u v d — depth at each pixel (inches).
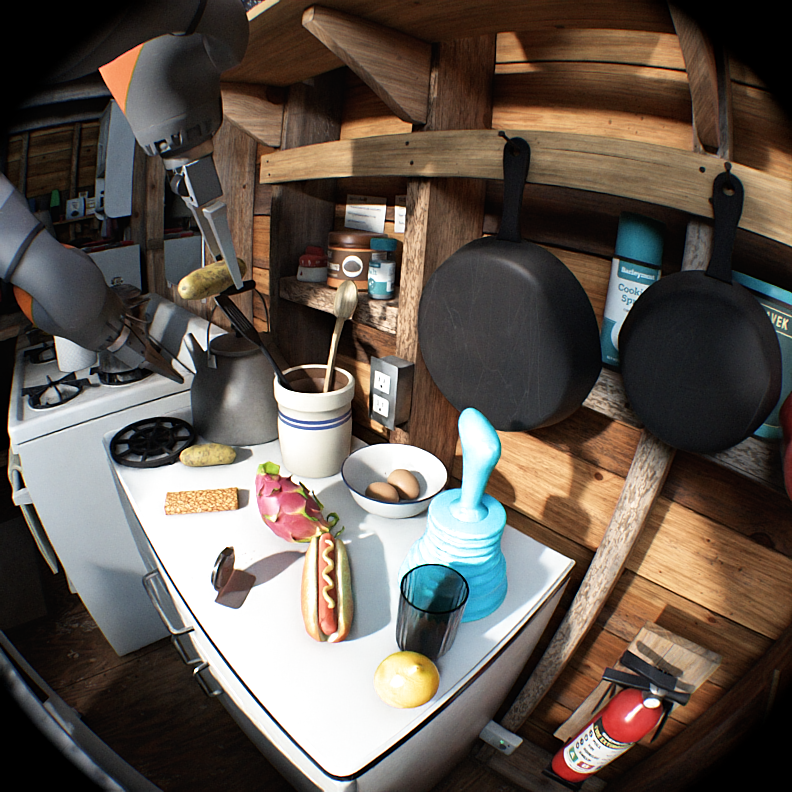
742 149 14.13
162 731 34.71
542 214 24.42
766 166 13.46
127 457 27.53
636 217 16.80
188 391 40.96
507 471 31.87
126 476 25.54
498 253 18.41
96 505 36.07
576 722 23.70
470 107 22.52
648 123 17.52
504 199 18.46
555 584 20.60
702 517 21.55
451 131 19.64
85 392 36.22
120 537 39.10
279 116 29.66
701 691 22.12
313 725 12.96
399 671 13.22
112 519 37.89
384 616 18.50
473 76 21.57
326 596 16.90
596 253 22.80
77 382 35.67
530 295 17.87
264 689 14.16
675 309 13.78
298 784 23.52
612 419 24.97
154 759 30.63
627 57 16.38
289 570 20.57
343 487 27.38
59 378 38.76
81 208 81.41
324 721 13.20
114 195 66.73
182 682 42.32
